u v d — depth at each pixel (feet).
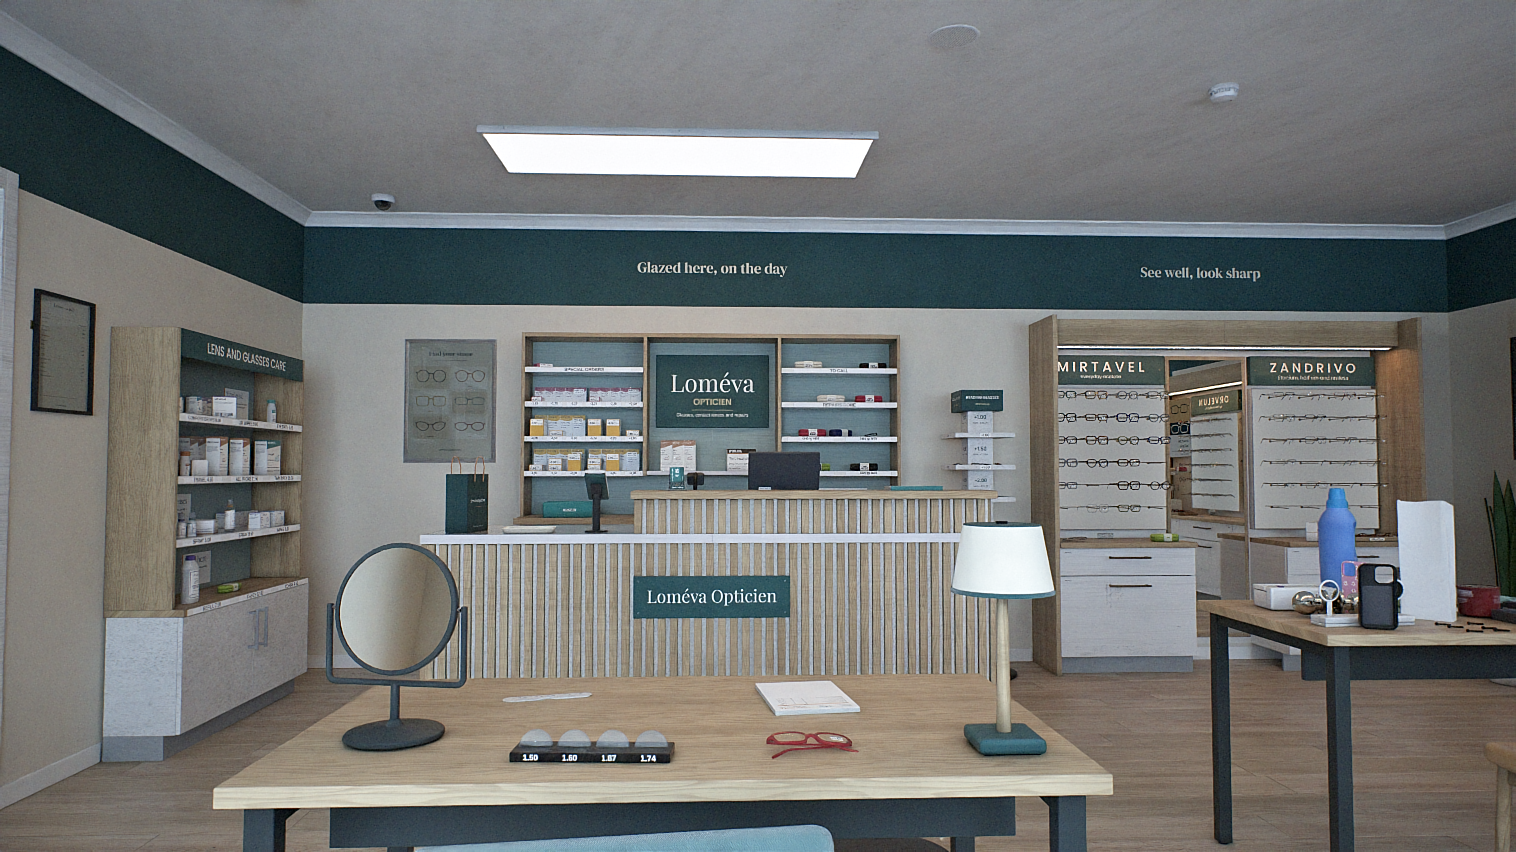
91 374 12.226
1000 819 4.903
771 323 19.056
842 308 19.135
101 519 12.515
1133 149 14.934
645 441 17.987
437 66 11.862
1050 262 19.375
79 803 10.903
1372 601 8.168
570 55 11.547
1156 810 10.679
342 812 4.751
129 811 10.649
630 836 2.934
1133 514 19.027
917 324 19.194
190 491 14.542
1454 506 19.548
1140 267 19.458
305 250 18.684
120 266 12.906
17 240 10.995
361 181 16.591
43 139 11.418
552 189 17.064
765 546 12.076
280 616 15.435
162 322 13.893
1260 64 11.804
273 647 15.190
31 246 11.221
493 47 11.328
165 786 11.492
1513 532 16.801
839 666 11.986
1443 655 8.584
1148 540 18.382
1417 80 12.288
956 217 18.957
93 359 12.256
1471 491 19.110
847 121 13.734
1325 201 17.827
